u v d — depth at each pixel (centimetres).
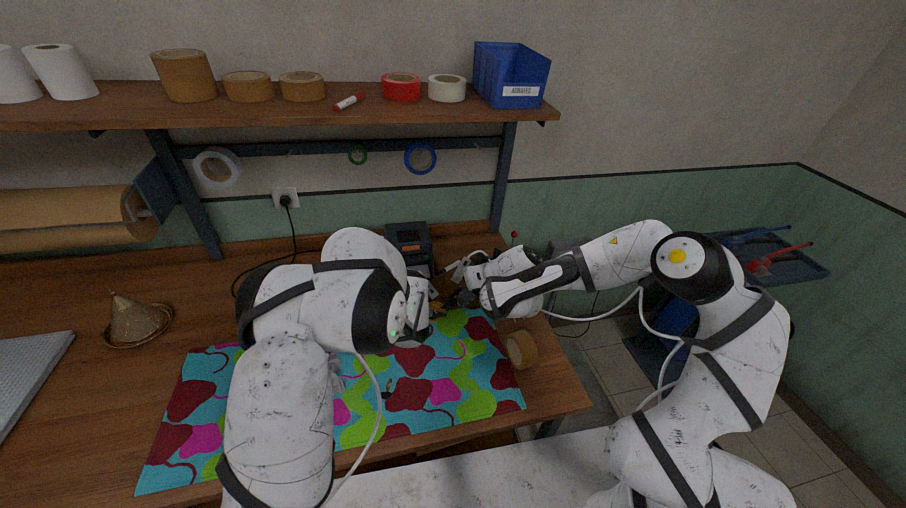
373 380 54.9
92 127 73.6
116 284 118.4
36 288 114.8
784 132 166.9
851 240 165.5
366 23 99.2
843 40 141.7
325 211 134.3
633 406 192.4
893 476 159.8
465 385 99.2
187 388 93.0
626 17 115.3
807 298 185.1
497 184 139.5
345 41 100.7
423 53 107.6
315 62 102.2
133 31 88.4
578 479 82.1
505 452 85.5
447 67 111.8
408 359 104.3
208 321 109.7
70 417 85.6
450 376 101.0
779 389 202.9
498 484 80.1
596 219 173.9
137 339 101.2
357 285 42.1
